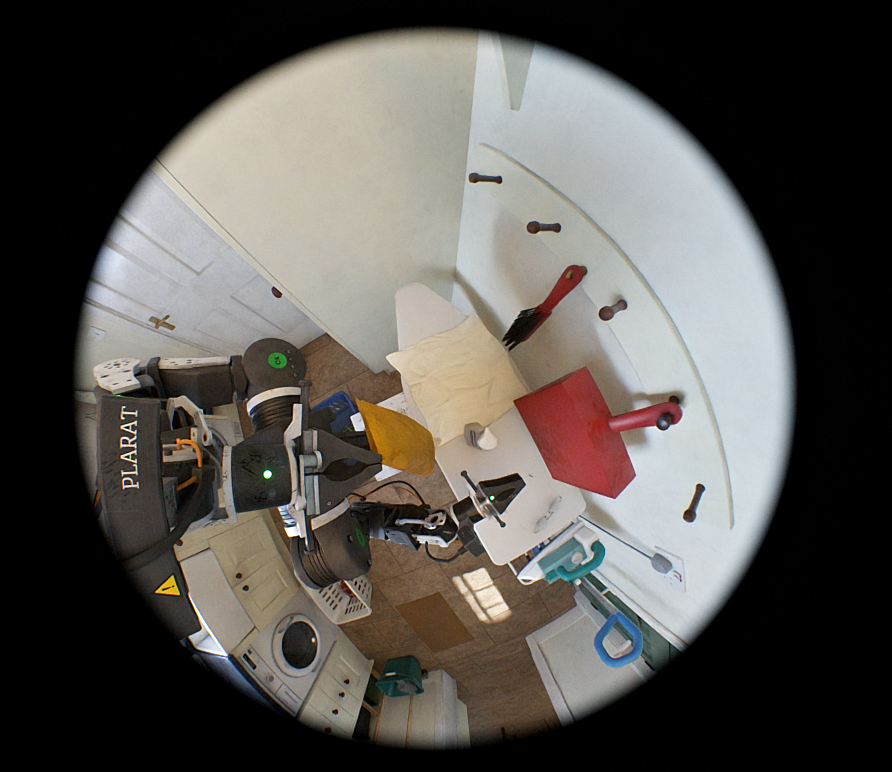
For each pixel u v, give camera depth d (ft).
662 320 0.566
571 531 1.556
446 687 2.601
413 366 1.919
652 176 0.322
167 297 1.693
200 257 1.686
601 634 0.894
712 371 0.446
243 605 1.949
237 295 2.649
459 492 1.694
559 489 1.668
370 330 2.743
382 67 0.348
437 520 1.144
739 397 0.348
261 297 3.019
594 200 0.589
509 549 1.568
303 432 0.526
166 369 0.468
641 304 0.630
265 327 3.689
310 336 4.893
